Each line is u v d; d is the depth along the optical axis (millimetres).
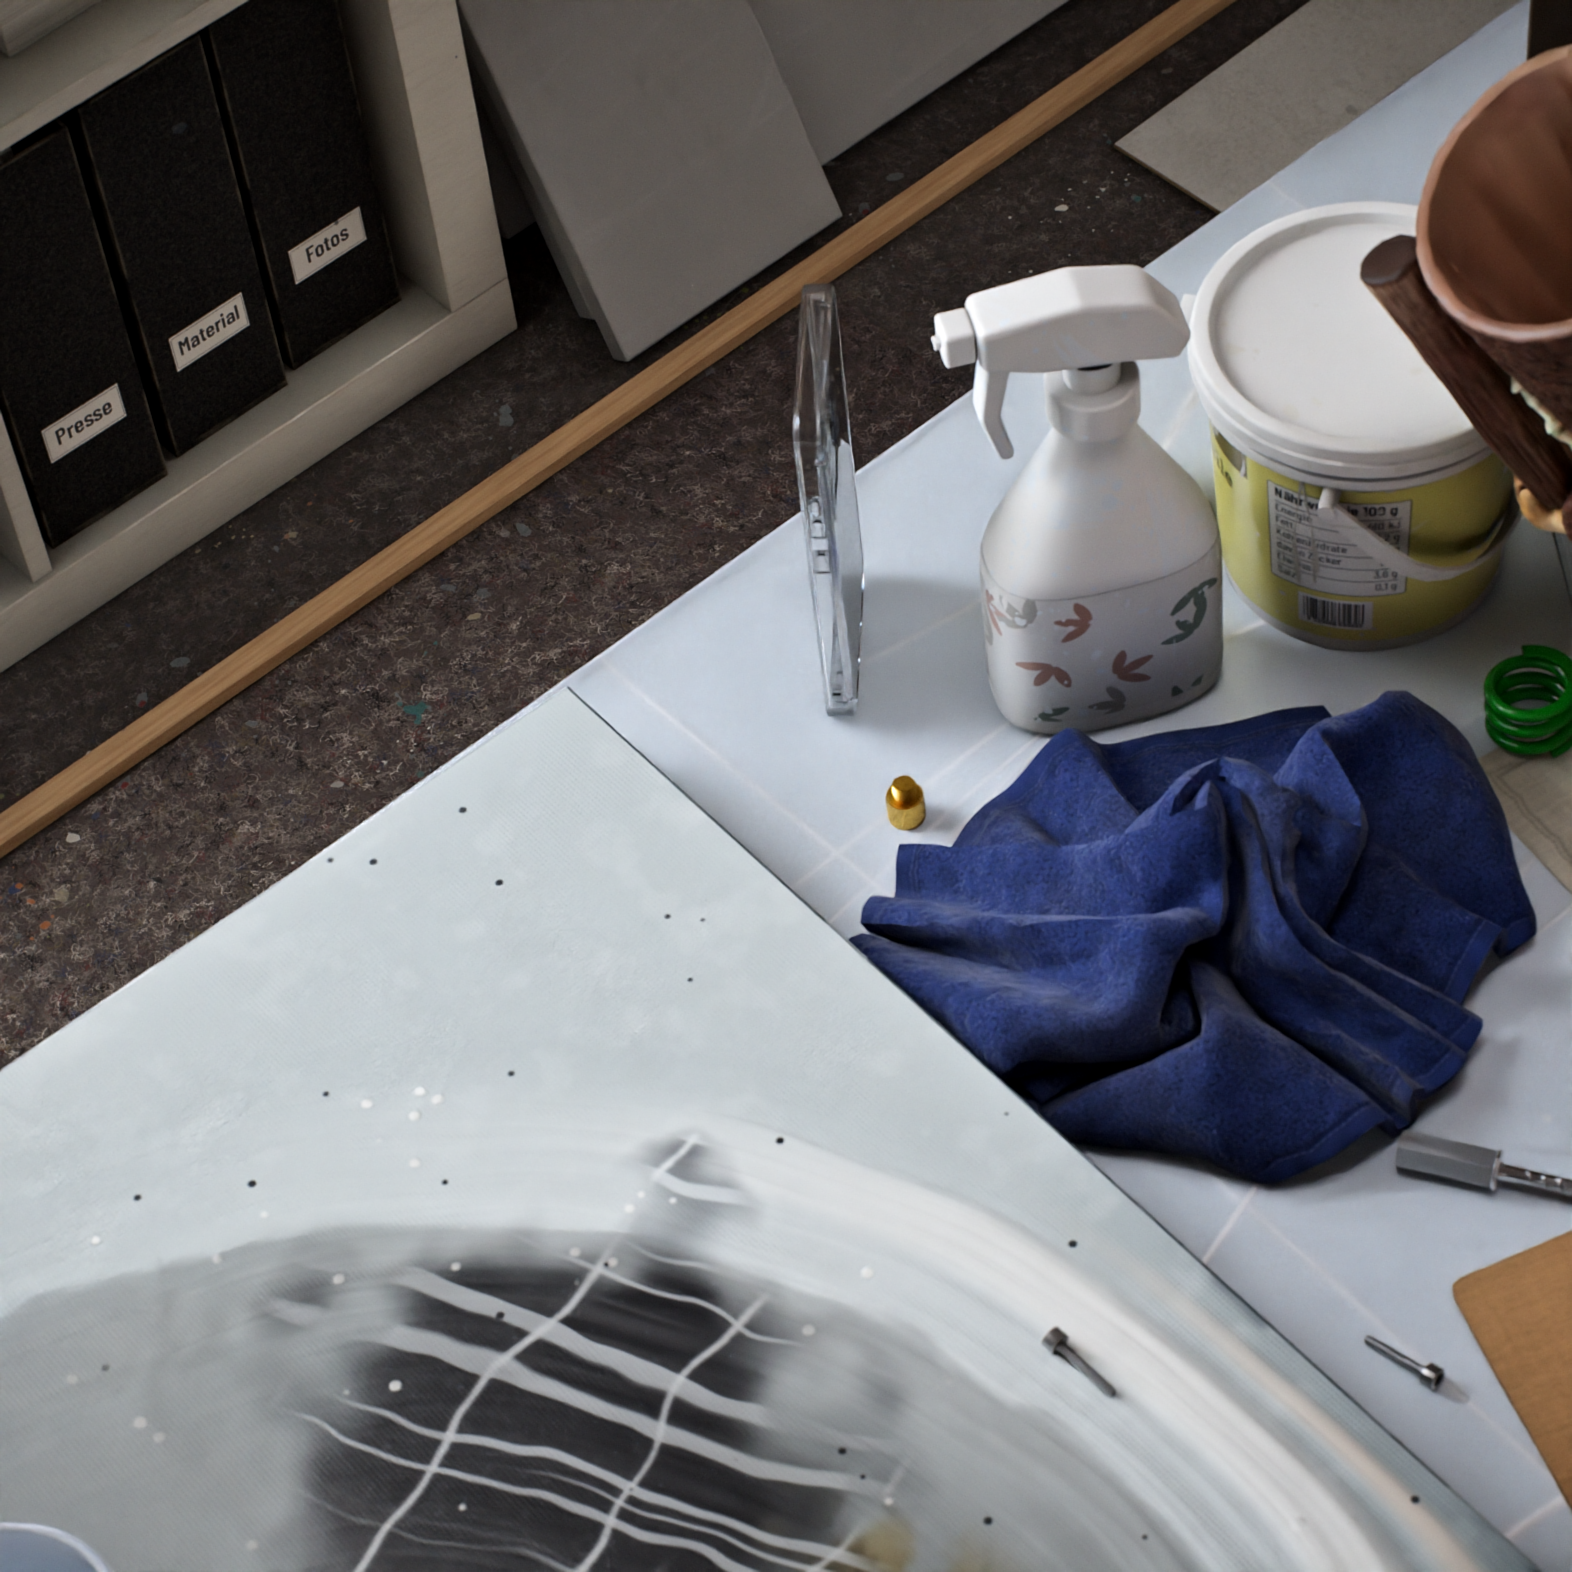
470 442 2858
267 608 2777
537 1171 1465
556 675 2716
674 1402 1401
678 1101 1479
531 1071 1493
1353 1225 1473
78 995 2586
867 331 2890
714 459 2826
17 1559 1323
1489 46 1853
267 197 2731
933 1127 1462
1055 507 1539
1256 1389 1385
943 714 1637
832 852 1598
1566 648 1630
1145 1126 1481
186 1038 1516
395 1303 1435
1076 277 1479
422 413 2880
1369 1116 1472
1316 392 1563
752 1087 1480
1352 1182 1484
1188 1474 1367
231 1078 1503
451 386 2894
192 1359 1428
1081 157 2983
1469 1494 1402
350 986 1524
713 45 2870
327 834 2649
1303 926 1496
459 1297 1434
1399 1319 1447
